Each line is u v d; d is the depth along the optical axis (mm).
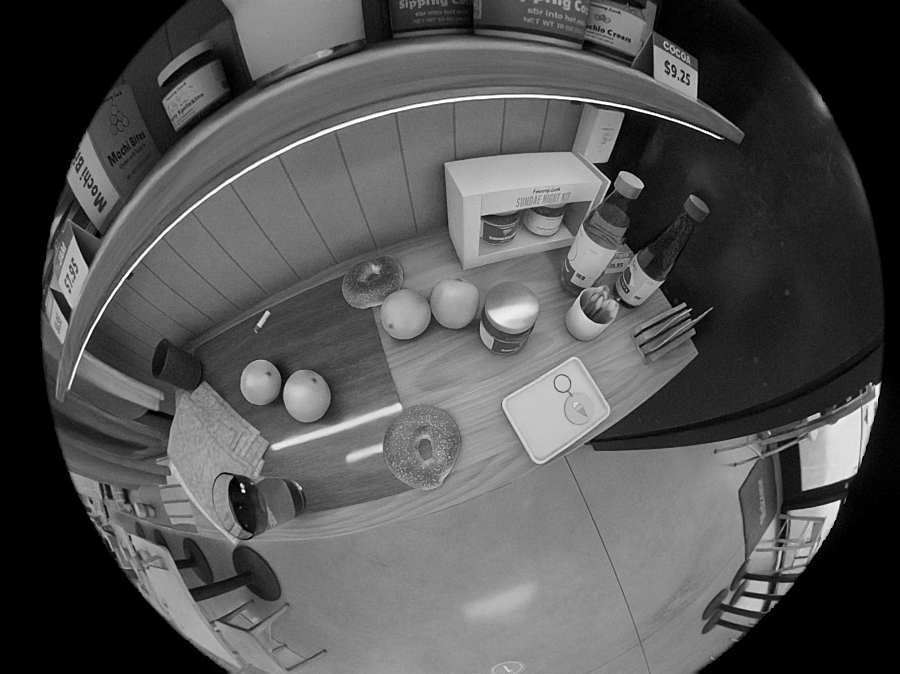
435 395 339
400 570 818
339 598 691
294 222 323
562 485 1009
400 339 374
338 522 255
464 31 128
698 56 117
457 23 118
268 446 292
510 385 344
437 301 334
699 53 111
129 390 197
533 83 83
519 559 848
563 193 329
